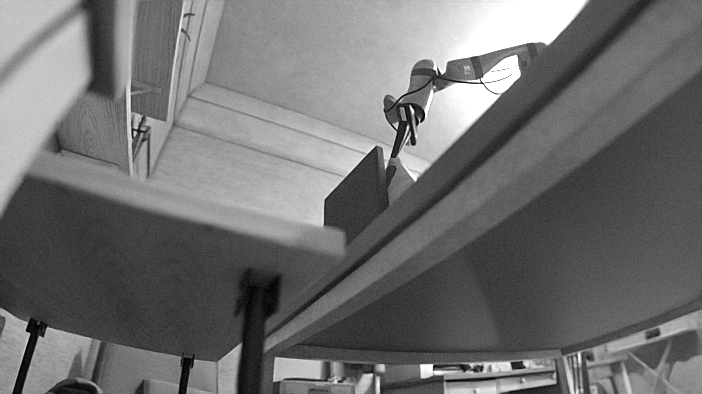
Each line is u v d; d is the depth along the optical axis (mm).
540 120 210
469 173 270
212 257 237
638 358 2748
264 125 2596
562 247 393
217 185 2104
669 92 150
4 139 84
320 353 855
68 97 120
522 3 1887
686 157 246
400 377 1698
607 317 811
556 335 950
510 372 1569
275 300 249
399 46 2211
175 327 442
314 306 527
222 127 2388
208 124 2342
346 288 434
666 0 131
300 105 2642
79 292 336
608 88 163
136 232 209
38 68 92
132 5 129
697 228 371
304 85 2483
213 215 204
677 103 196
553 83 194
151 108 1015
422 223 316
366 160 744
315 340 796
